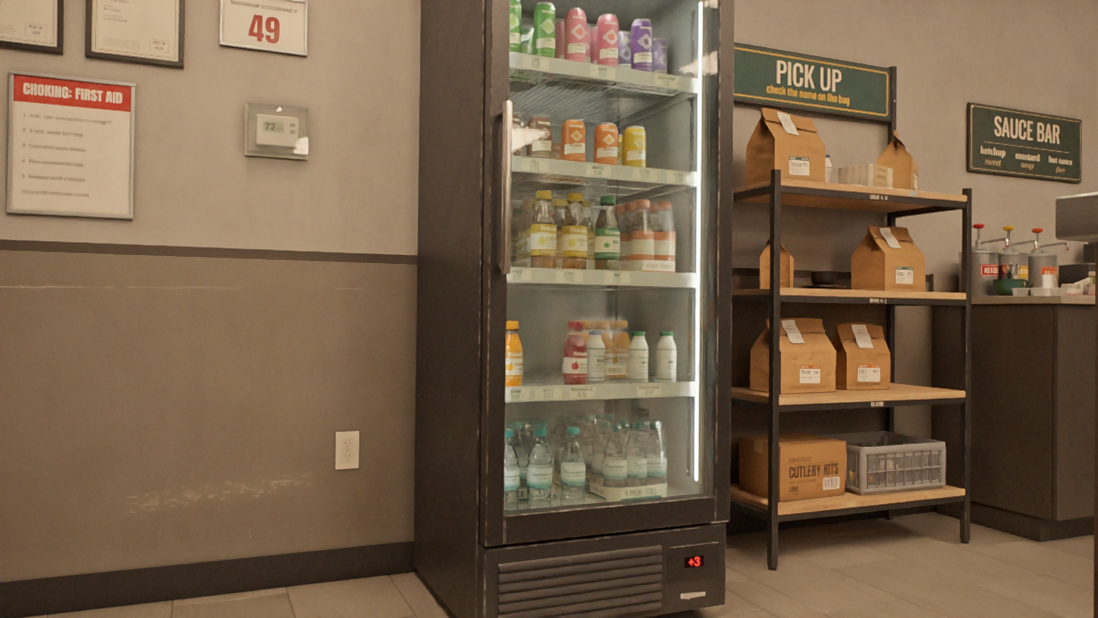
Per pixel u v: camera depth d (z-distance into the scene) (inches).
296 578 95.30
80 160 86.73
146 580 89.14
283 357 94.98
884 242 118.45
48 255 85.78
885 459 112.71
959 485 129.73
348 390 97.89
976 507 127.27
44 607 85.37
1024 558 109.55
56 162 85.86
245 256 93.40
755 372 113.09
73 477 86.59
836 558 108.64
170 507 90.24
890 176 115.26
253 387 93.68
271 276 94.50
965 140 138.44
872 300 109.87
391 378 99.92
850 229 128.48
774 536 103.15
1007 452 122.08
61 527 86.14
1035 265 135.67
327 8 97.11
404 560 100.30
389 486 99.77
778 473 103.46
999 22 141.78
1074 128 148.44
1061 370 115.44
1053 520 118.66
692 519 83.60
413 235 101.07
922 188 134.52
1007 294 125.35
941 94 136.29
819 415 125.90
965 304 116.70
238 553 92.98
